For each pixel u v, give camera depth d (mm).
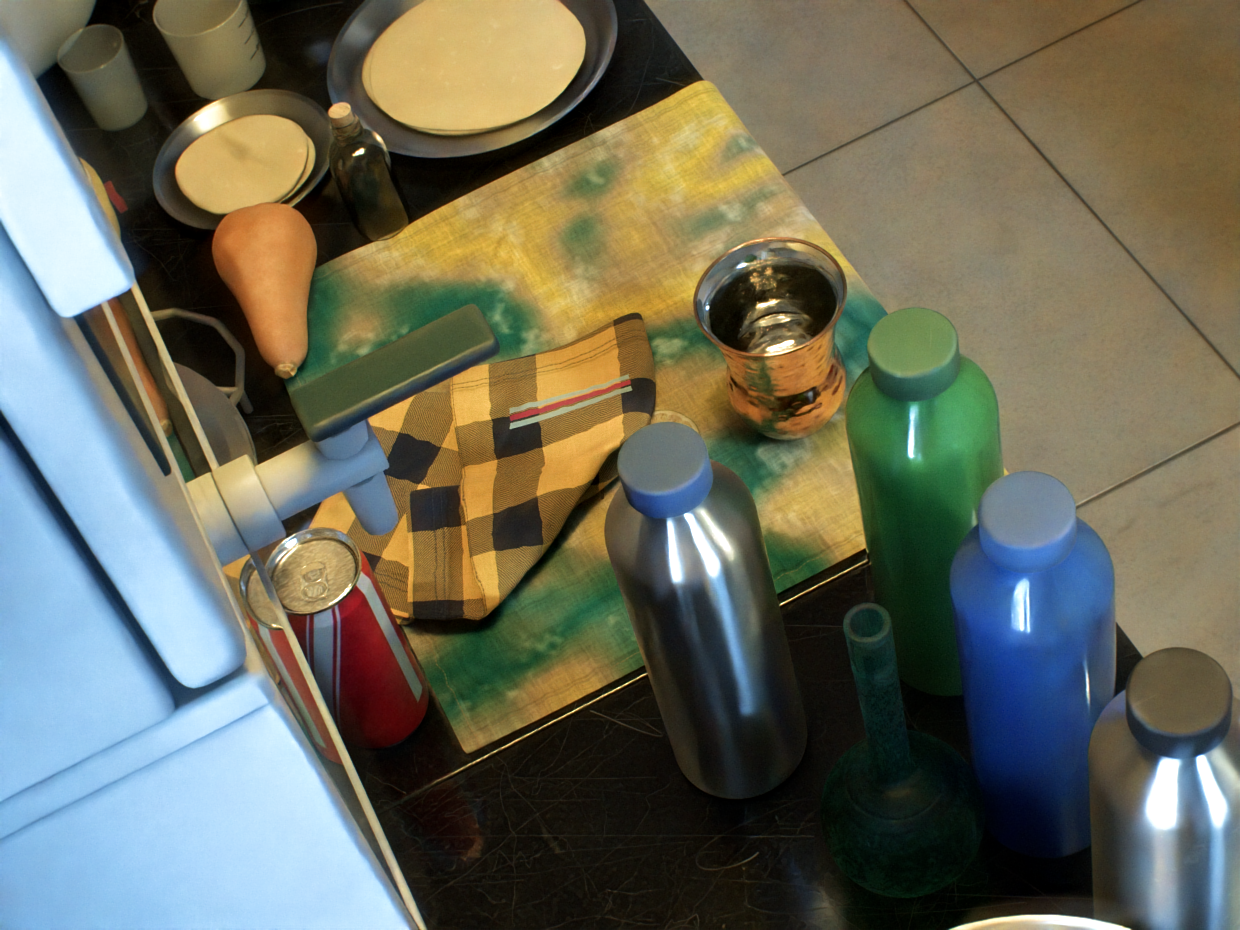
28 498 424
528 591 1315
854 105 2722
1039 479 980
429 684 1291
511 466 1360
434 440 1389
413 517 1344
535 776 1242
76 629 454
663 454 1027
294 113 1594
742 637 1090
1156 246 2503
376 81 1596
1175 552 2263
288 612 1157
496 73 1577
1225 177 2544
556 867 1206
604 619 1293
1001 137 2645
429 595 1309
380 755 1269
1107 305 2466
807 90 2752
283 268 1445
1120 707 946
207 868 531
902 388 1035
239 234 1445
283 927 563
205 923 547
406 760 1263
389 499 748
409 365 710
